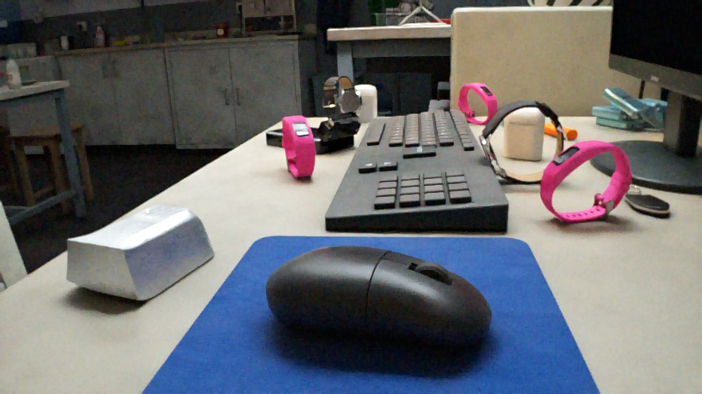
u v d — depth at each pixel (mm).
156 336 261
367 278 231
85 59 3995
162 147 4168
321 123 623
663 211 385
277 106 3823
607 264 317
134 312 284
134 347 251
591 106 866
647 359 223
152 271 301
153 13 4329
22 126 4189
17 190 3124
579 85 859
